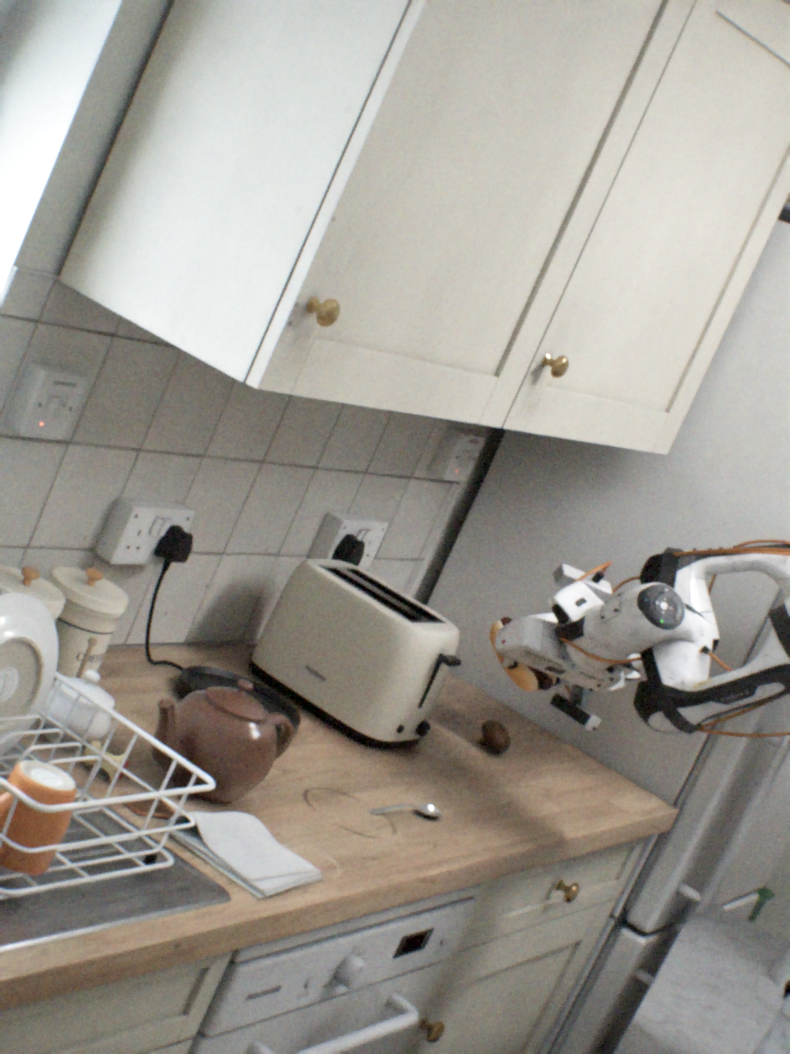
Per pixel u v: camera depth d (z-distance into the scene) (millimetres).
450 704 3342
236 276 2288
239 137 2293
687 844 3338
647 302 3031
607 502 3430
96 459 2652
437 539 3584
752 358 3315
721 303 3245
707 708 2801
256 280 2275
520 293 2690
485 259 2572
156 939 2054
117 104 2372
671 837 3352
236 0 2303
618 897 3393
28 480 2555
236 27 2302
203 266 2310
